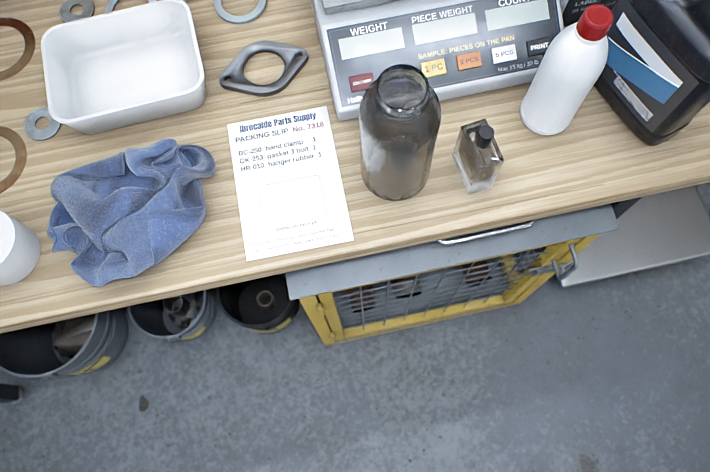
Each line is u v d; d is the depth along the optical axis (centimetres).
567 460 151.9
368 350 161.6
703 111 81.4
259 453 154.2
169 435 156.1
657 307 163.3
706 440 152.5
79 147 82.0
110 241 72.3
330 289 99.2
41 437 156.8
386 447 153.9
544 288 165.7
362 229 77.4
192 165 79.8
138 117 80.6
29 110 84.0
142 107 78.1
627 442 152.9
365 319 160.6
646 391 156.6
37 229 78.5
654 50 68.5
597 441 153.1
